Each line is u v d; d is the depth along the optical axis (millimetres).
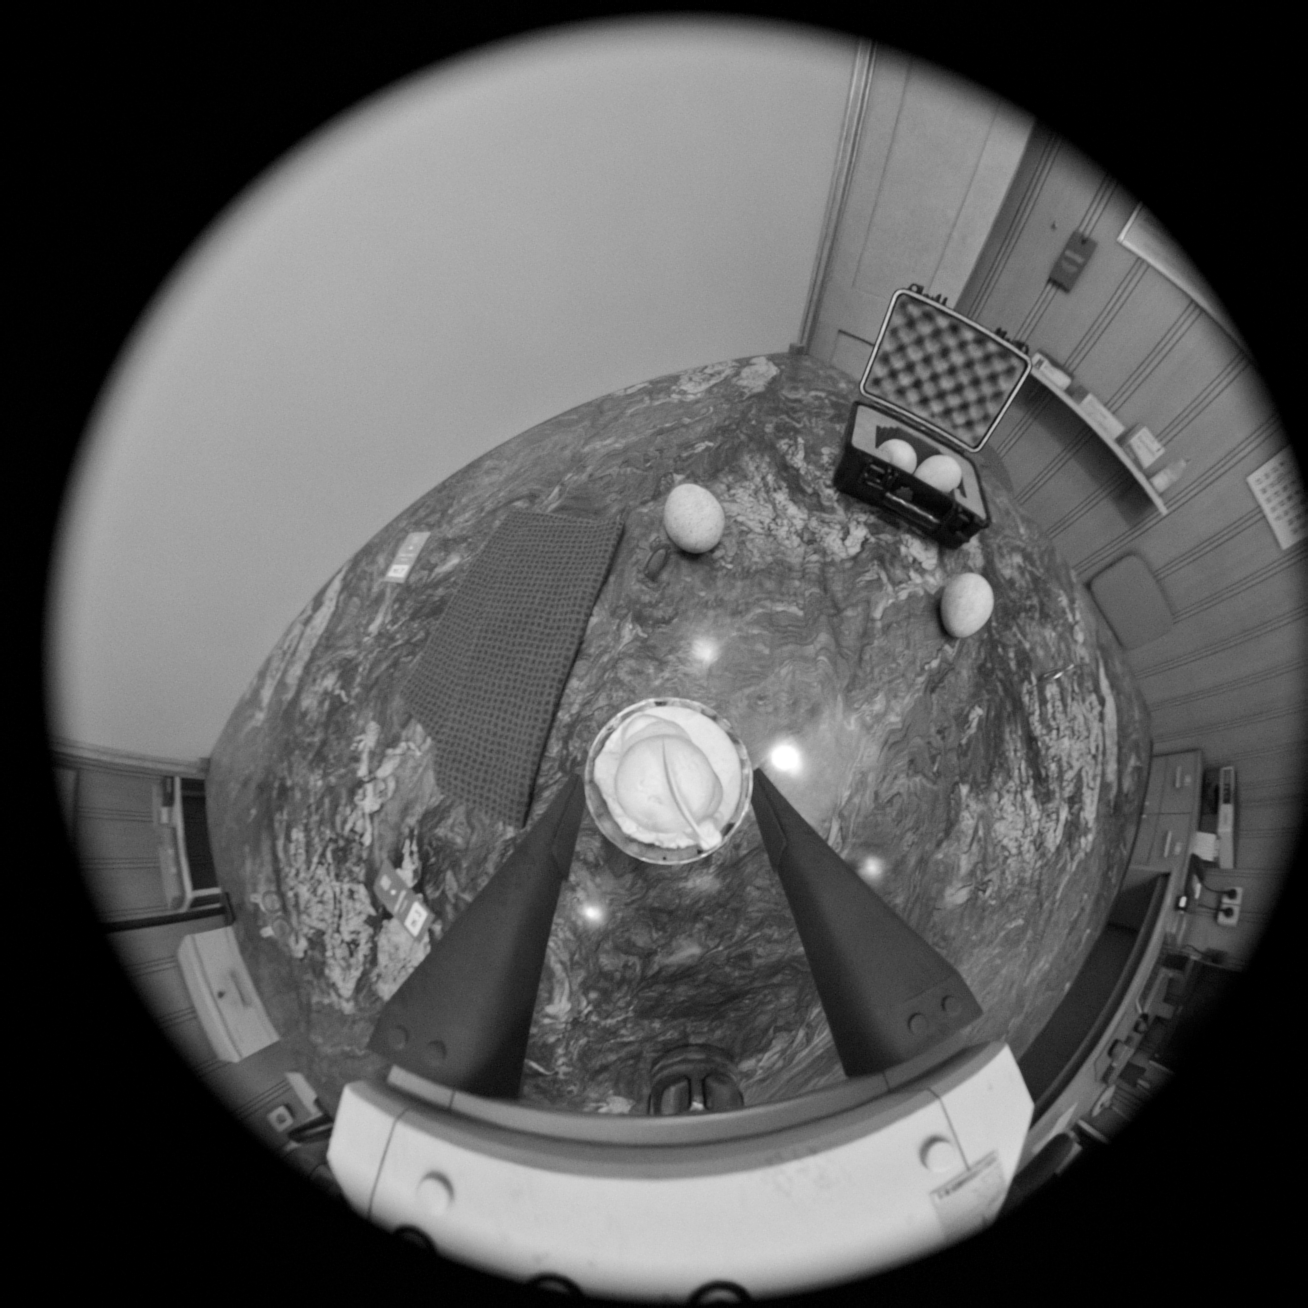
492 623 272
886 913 54
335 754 225
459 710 244
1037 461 639
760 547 305
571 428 391
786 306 407
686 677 260
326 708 243
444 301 163
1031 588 303
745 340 458
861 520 324
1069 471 538
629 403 414
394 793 218
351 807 207
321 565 285
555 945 182
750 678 259
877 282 502
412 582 300
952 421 279
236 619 188
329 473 216
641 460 355
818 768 234
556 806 100
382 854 195
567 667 255
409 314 149
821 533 314
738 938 187
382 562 315
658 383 442
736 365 480
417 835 206
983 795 215
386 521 337
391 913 173
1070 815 191
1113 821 173
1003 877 182
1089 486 490
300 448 162
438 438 308
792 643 270
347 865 184
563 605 275
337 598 299
